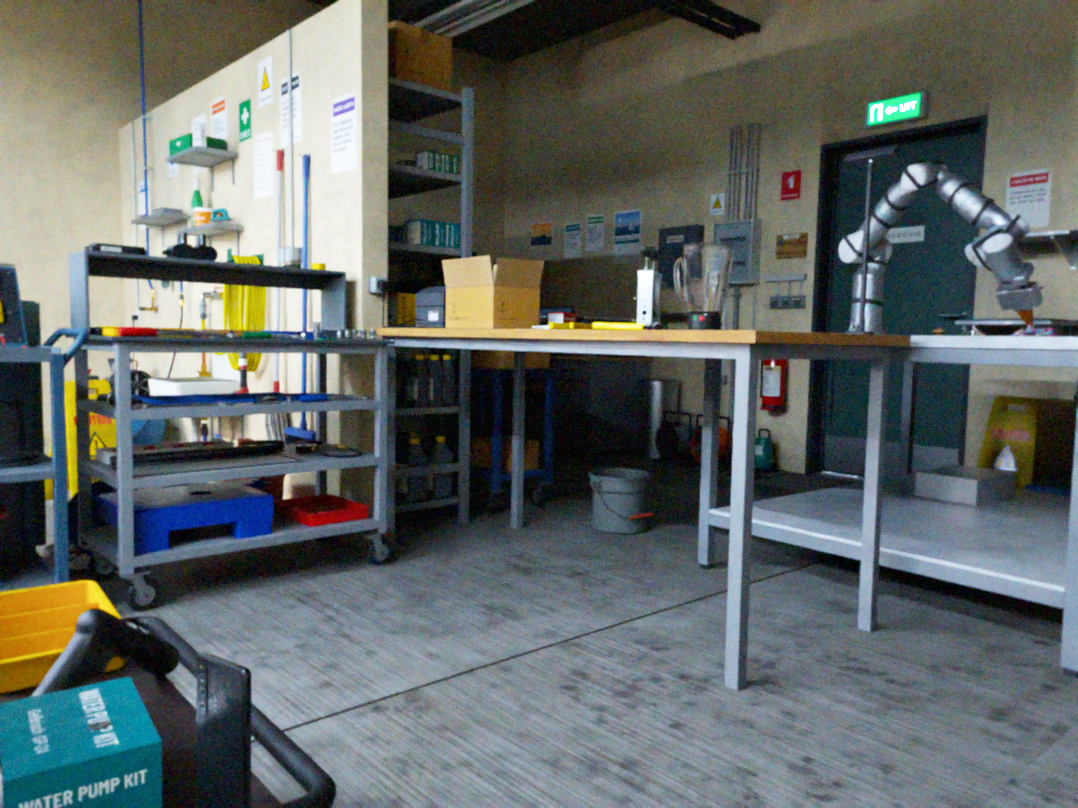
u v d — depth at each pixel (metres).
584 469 5.548
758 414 5.803
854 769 1.720
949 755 1.792
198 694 0.695
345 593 2.798
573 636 2.435
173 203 4.885
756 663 2.264
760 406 5.788
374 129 3.301
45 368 5.412
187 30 5.839
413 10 5.633
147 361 5.371
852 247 3.553
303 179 3.582
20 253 5.279
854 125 5.209
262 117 3.931
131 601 2.563
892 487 3.732
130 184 5.470
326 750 1.750
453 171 3.756
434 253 3.700
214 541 2.749
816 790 1.636
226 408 2.689
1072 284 4.367
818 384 5.523
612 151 6.740
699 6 5.305
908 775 1.704
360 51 3.241
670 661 2.263
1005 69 4.569
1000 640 2.497
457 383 6.828
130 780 0.698
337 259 3.450
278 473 2.823
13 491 2.700
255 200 4.032
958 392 4.946
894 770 1.722
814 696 2.065
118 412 2.483
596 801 1.577
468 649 2.319
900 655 2.352
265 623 2.500
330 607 2.653
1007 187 4.577
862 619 2.549
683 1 5.214
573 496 4.590
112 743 0.705
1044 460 4.359
